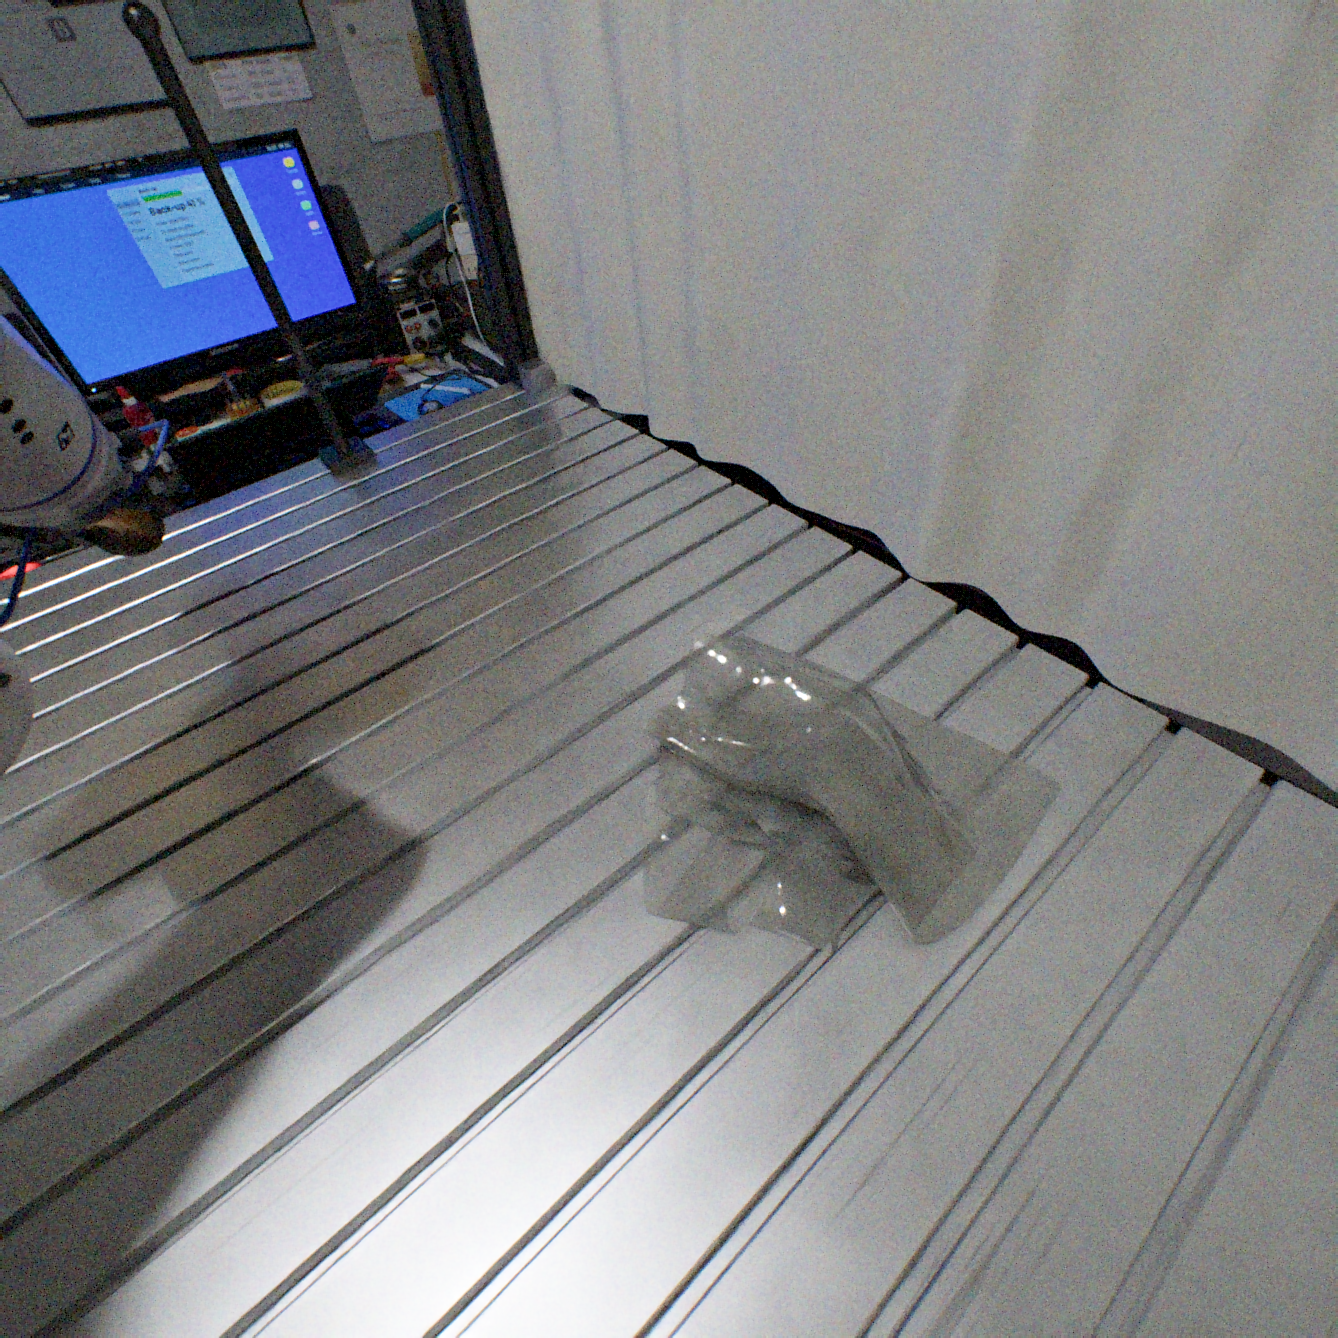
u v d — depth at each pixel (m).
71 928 0.448
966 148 0.427
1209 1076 0.334
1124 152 0.372
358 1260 0.314
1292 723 0.445
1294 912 0.385
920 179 0.465
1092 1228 0.299
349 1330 0.298
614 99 0.660
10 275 1.039
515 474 0.827
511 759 0.515
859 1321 0.285
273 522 0.801
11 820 0.522
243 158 1.140
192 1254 0.321
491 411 0.964
